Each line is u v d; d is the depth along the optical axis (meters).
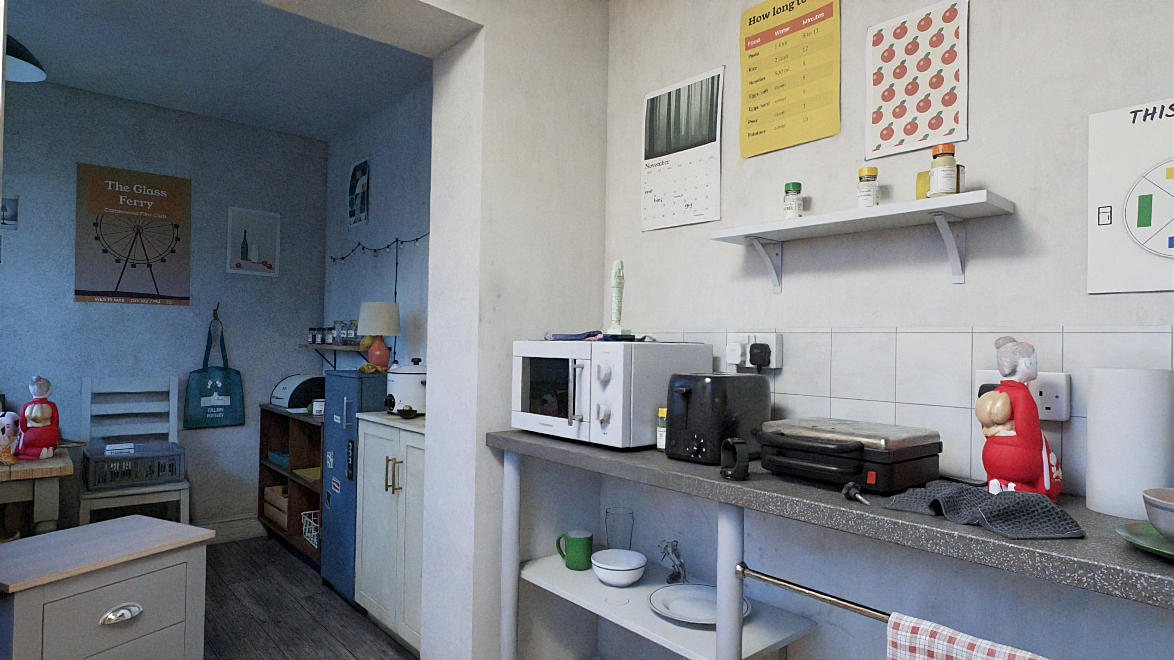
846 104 1.527
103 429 3.309
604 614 1.593
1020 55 1.262
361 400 2.770
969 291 1.320
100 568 1.772
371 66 2.979
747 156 1.728
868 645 1.459
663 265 1.949
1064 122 1.206
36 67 2.356
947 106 1.356
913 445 1.170
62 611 1.693
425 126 3.125
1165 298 1.094
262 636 2.568
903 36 1.426
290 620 2.718
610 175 2.134
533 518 1.961
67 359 3.285
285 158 3.956
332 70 3.032
